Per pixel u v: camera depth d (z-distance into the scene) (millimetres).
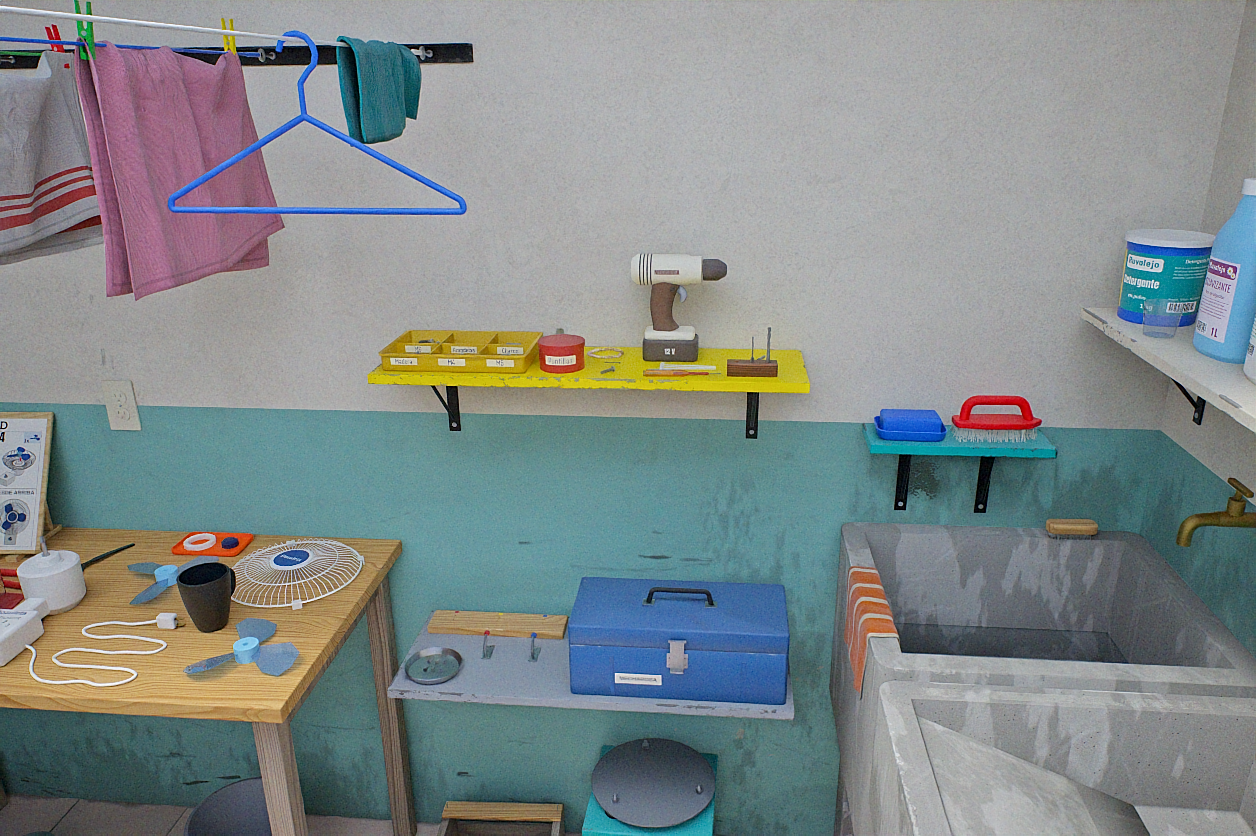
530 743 2214
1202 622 1559
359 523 2052
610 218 1766
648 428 1906
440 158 1759
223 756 2323
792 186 1713
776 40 1630
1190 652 1574
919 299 1761
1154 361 1404
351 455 1996
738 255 1766
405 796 2211
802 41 1627
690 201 1740
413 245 1822
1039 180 1667
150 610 1781
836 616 1948
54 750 2372
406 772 2208
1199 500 1648
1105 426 1810
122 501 2094
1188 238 1520
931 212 1704
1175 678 1414
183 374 1969
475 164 1756
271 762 1571
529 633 1995
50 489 2102
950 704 1404
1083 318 1683
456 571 2070
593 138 1718
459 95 1716
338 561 1958
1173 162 1634
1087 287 1723
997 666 1448
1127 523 1874
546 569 2045
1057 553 1861
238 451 2020
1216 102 1595
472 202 1782
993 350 1780
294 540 2021
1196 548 1654
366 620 2139
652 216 1757
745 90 1664
